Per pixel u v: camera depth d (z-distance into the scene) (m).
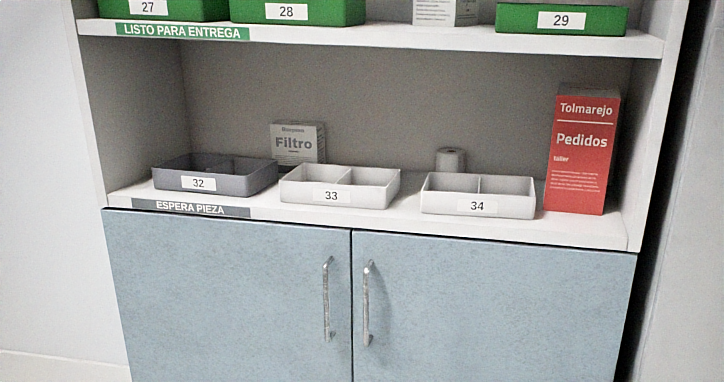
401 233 1.017
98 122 1.037
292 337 1.127
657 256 0.978
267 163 1.171
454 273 1.020
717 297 0.936
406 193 1.123
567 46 0.854
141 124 1.150
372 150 1.260
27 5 1.276
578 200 1.033
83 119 1.024
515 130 1.195
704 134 0.847
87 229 1.472
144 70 1.142
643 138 0.918
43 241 1.508
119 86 1.079
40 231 1.498
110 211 1.087
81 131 1.371
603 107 0.967
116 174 1.097
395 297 1.057
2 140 1.415
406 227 1.004
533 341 1.045
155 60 1.171
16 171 1.441
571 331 1.025
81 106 1.016
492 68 1.157
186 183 1.088
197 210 1.058
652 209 1.058
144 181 1.151
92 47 1.004
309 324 1.109
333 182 1.154
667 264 0.929
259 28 0.917
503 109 1.183
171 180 1.093
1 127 1.402
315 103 1.242
